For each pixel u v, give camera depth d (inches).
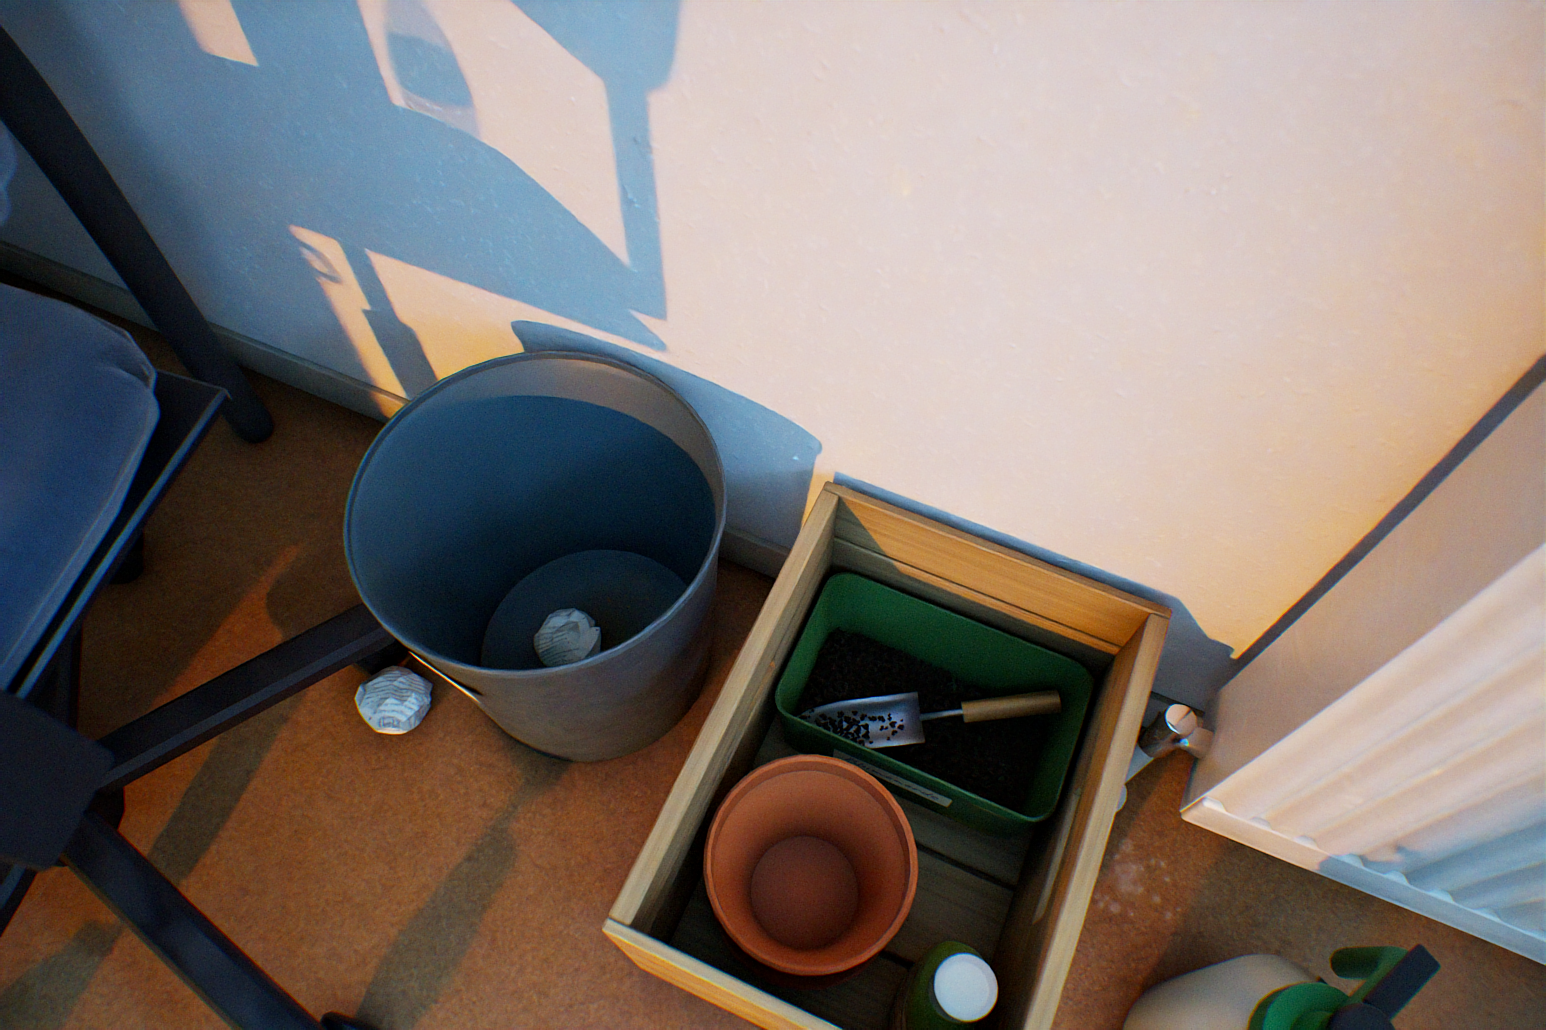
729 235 24.37
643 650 27.07
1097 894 33.29
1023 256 21.14
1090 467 25.89
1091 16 16.32
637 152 23.36
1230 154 17.29
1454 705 19.24
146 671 36.84
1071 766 31.53
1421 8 13.97
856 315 24.81
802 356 27.06
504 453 33.04
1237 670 30.94
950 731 34.86
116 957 31.97
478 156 25.86
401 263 31.75
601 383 30.80
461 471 32.33
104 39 28.14
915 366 25.47
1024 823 30.33
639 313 28.59
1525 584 15.72
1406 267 17.51
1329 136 16.19
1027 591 30.64
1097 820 25.89
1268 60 15.61
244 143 29.74
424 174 27.43
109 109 31.22
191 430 20.95
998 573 30.47
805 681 35.49
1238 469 23.69
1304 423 21.64
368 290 34.07
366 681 34.95
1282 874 33.56
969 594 32.30
